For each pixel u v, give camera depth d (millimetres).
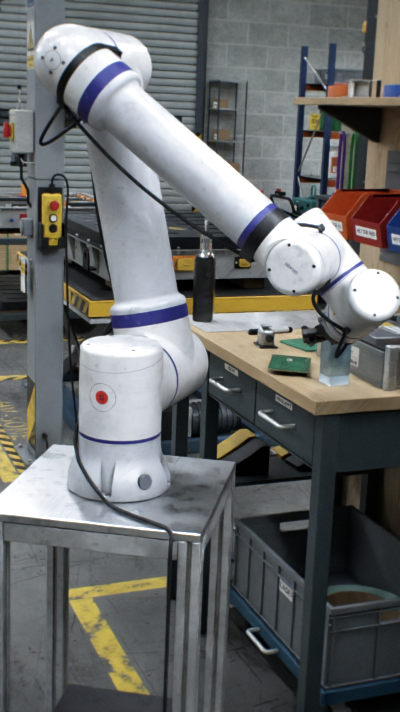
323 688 2485
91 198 7375
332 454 2237
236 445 3098
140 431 1921
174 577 3219
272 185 12136
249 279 4682
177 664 1854
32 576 3358
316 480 2255
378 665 2513
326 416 2209
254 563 2839
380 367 2311
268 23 11661
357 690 2480
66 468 2093
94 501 1923
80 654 2891
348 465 2265
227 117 11744
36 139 4117
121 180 2006
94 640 2969
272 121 11950
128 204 2013
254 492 4177
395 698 2733
